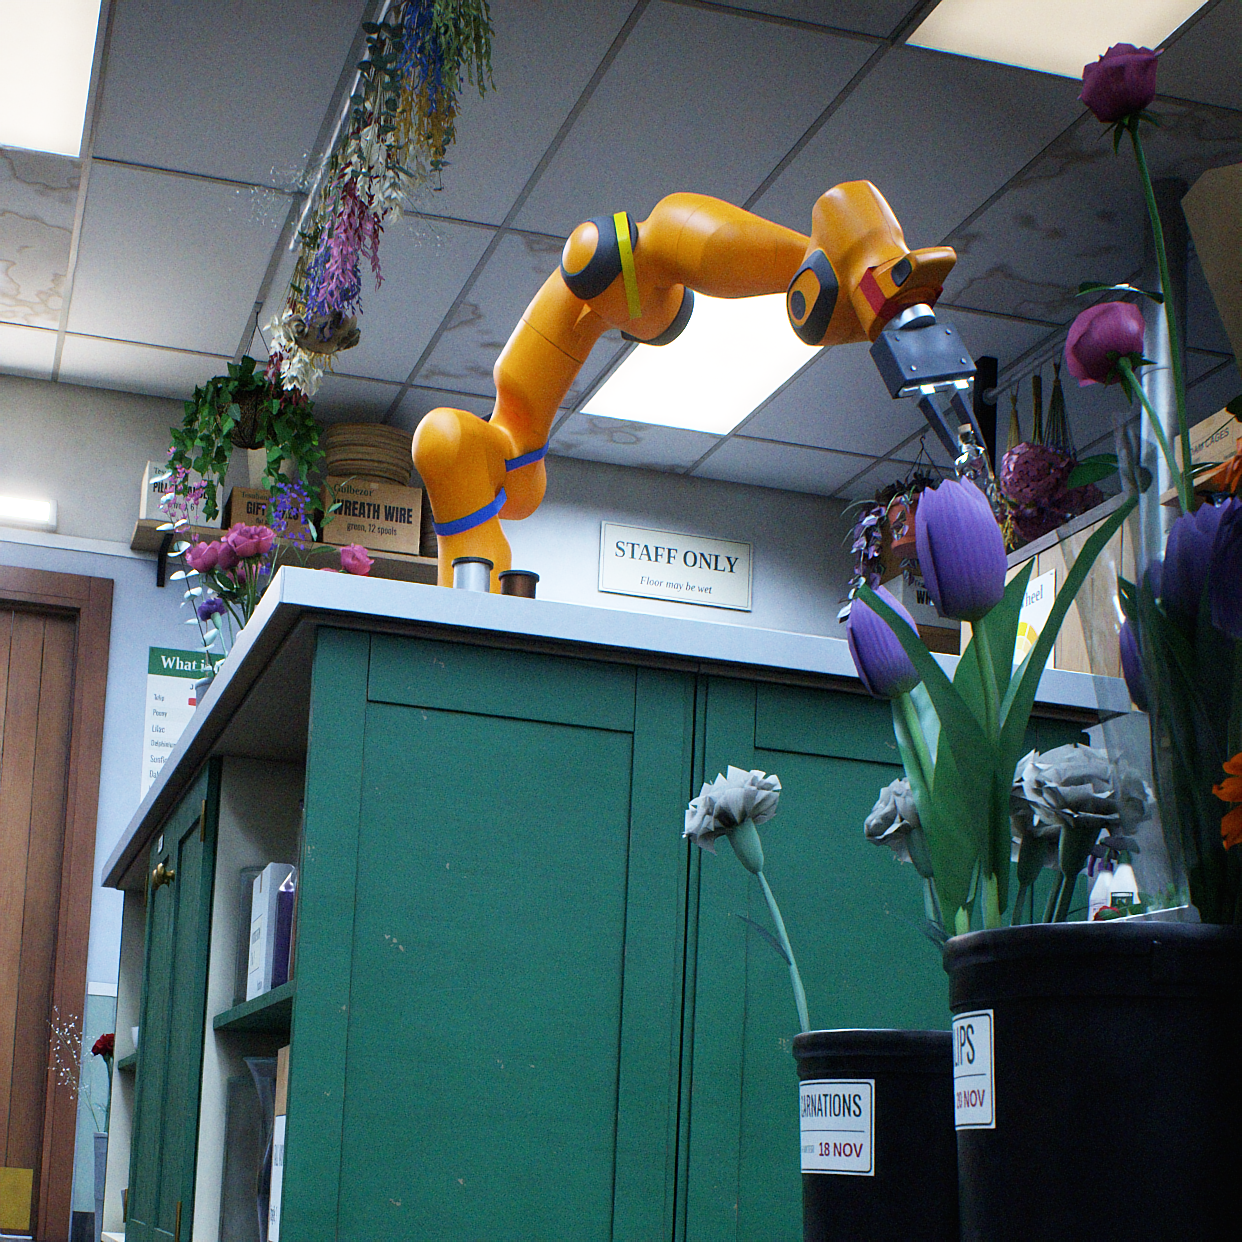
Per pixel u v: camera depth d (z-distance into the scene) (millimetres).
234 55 4957
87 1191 6925
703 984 2398
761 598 7648
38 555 7077
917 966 2462
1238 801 761
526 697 2381
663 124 5135
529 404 2887
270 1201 2556
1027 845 1153
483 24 3820
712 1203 2377
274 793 3137
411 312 6367
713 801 1148
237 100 5167
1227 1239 780
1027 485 5842
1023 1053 825
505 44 4824
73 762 7028
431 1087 2321
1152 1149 788
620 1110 2363
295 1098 2283
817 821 2450
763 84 4916
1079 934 804
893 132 5092
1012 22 4565
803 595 7686
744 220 2617
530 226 5737
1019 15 4536
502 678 2376
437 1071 2324
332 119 5221
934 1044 1022
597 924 2380
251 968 2861
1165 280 1194
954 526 826
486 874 2356
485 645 2376
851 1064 1051
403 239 5873
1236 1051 784
